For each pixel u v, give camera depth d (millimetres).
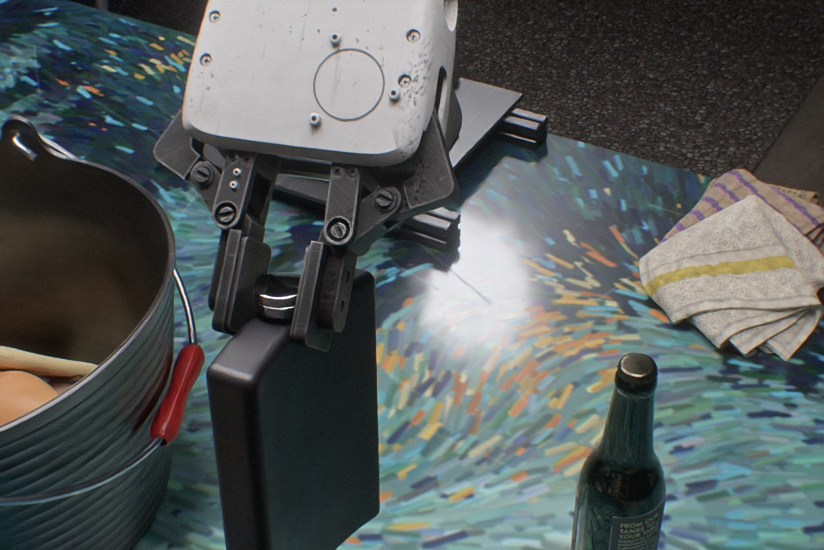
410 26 449
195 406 1037
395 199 454
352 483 539
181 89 1458
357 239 455
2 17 1619
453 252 1196
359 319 501
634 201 1256
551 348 1083
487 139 1355
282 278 469
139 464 859
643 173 1296
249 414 438
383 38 449
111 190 934
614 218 1234
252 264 468
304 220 1244
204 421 1022
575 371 1059
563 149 1336
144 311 961
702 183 1278
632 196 1263
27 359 925
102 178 934
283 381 460
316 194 1217
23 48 1549
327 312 454
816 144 2939
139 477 868
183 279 1173
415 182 456
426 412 1024
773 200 1152
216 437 452
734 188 1166
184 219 1250
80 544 845
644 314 1116
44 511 792
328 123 450
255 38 460
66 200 963
